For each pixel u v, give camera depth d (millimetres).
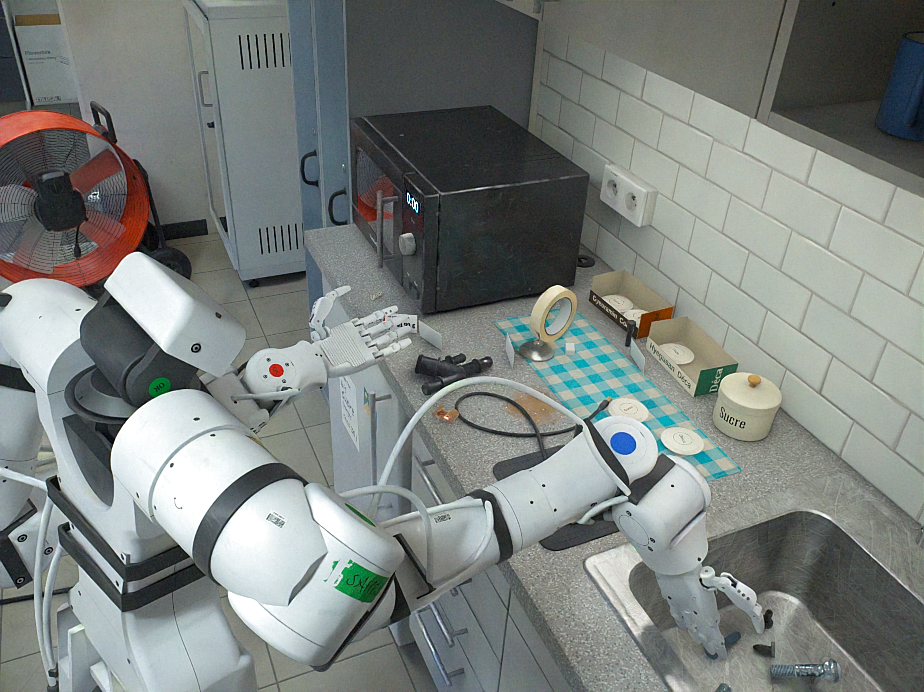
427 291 1565
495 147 1672
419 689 1907
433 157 1606
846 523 1181
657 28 1051
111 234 3268
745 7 905
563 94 1863
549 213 1585
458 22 1827
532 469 913
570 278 1701
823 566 1217
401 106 1878
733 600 938
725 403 1319
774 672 1146
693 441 1308
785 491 1230
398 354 1495
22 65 5221
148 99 3412
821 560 1219
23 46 5061
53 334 714
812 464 1292
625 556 1108
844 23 878
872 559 1133
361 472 1945
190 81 3443
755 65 908
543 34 1903
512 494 879
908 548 1146
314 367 1143
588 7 1183
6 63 4876
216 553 556
